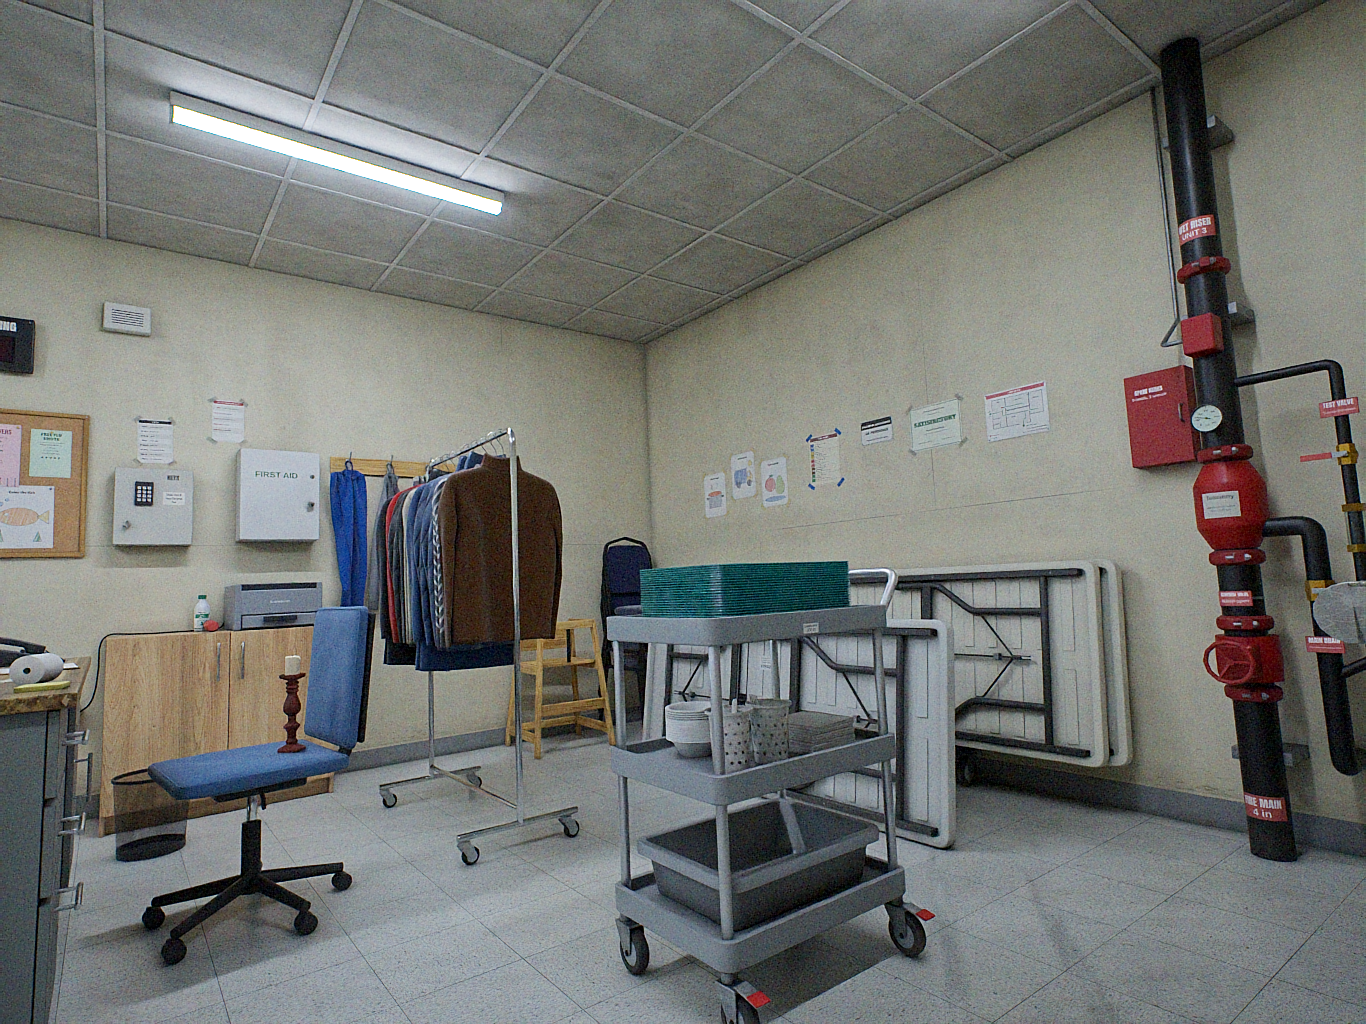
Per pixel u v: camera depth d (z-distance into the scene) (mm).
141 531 3503
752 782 1582
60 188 3186
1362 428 2339
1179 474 2730
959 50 2577
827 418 4085
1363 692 2322
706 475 4910
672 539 5191
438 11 2305
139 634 3522
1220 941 1831
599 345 5287
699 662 3640
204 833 3055
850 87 2741
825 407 4099
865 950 1851
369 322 4335
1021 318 3222
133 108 2697
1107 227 2953
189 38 2377
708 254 4066
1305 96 2476
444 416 4545
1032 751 2897
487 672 4538
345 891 2375
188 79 2560
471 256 3968
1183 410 2655
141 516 3509
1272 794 2317
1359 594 511
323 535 4064
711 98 2767
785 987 1699
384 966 1881
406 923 2121
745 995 1469
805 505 4198
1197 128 2534
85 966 1966
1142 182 2858
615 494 5235
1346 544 2361
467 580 2731
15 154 2941
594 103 2766
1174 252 2764
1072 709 2822
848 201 3553
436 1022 1625
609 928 2030
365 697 2318
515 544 2771
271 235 3656
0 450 3305
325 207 3416
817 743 1809
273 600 3527
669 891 1787
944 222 3537
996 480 3292
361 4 2259
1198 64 2561
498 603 2848
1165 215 2767
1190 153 2535
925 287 3610
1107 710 2794
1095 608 2784
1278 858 2301
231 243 3721
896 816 2635
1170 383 2690
